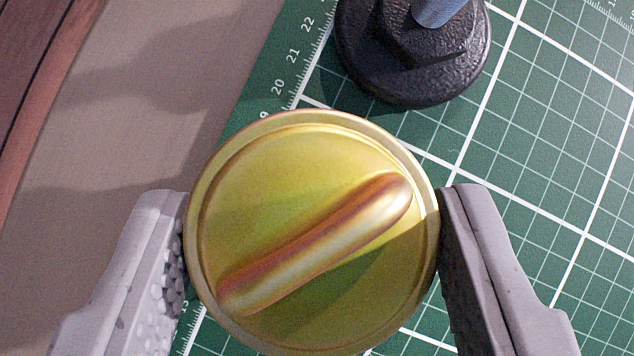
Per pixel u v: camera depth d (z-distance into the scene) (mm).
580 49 120
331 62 118
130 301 65
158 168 121
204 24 119
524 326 58
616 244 124
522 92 120
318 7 117
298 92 118
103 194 121
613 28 120
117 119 120
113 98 119
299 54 118
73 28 650
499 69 120
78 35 651
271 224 79
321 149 80
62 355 56
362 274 81
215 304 82
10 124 655
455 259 77
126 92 119
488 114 120
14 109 653
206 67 120
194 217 81
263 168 80
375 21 103
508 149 121
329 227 70
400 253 81
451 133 120
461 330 72
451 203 83
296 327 82
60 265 121
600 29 120
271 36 117
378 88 111
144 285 68
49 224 120
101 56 118
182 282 83
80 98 119
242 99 118
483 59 111
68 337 58
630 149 123
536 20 119
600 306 125
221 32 119
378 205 69
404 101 112
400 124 120
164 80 120
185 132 121
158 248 75
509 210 122
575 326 125
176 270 80
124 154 120
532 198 122
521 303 62
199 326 121
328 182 79
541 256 123
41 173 120
